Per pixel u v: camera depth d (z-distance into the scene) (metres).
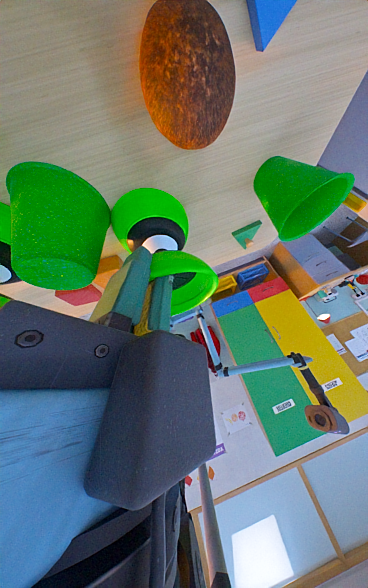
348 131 0.351
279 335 1.405
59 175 0.127
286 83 0.135
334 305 1.958
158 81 0.089
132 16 0.087
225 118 0.107
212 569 0.106
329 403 0.366
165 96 0.092
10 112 0.099
